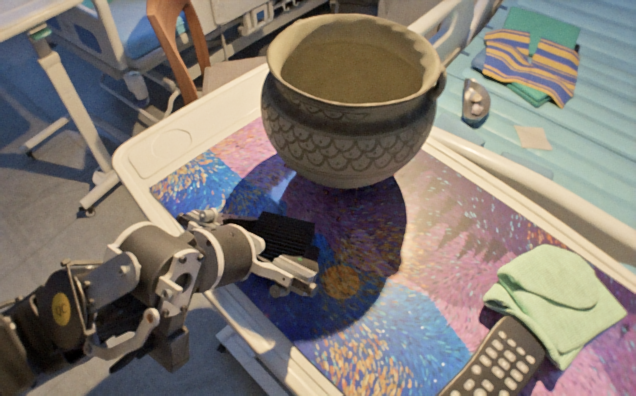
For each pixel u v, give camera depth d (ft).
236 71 5.071
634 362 1.260
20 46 8.997
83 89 7.574
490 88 4.050
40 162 6.234
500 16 5.145
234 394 3.974
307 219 1.705
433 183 1.826
